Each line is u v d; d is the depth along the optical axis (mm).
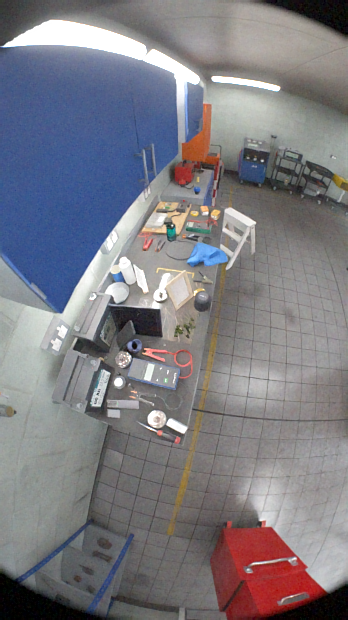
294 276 2298
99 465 1205
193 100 941
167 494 1154
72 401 637
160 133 624
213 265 1194
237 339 1886
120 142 405
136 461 1315
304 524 817
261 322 1974
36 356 613
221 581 331
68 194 311
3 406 426
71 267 393
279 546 512
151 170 673
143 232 1378
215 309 2063
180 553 778
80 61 118
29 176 202
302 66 479
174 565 679
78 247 400
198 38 379
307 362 1724
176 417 766
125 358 879
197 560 718
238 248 2122
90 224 420
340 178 2676
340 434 1289
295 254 2512
